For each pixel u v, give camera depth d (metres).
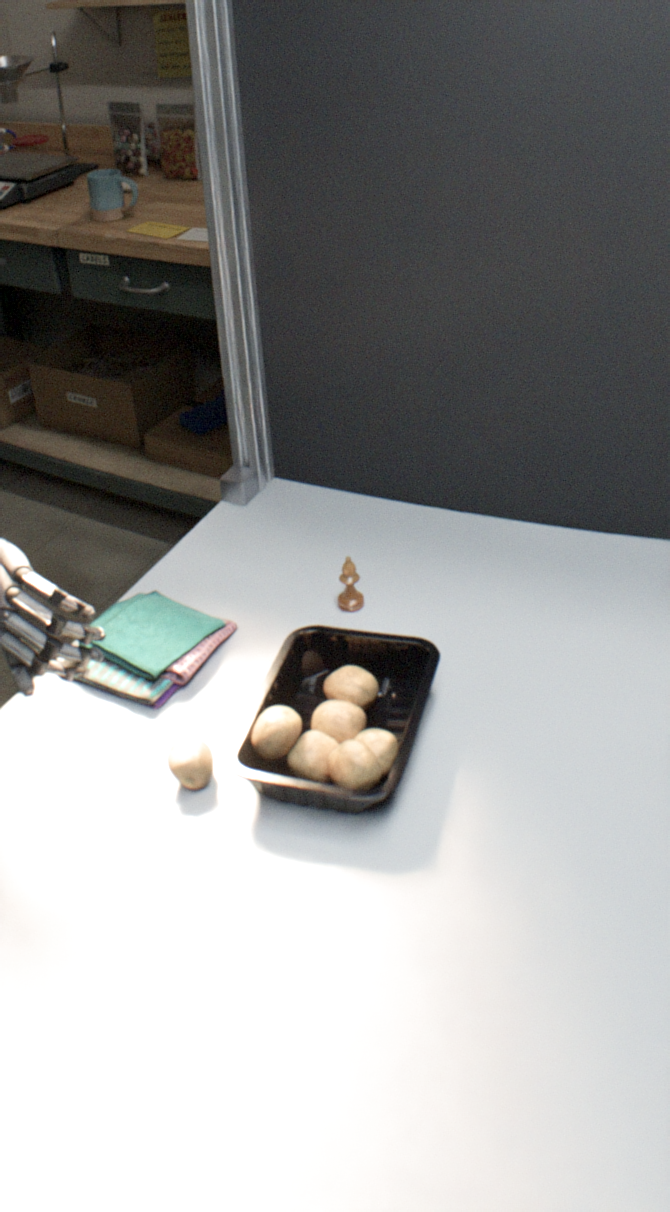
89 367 2.882
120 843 0.720
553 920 0.616
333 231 1.195
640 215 1.025
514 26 1.038
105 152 2.998
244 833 0.731
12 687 1.941
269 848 0.713
